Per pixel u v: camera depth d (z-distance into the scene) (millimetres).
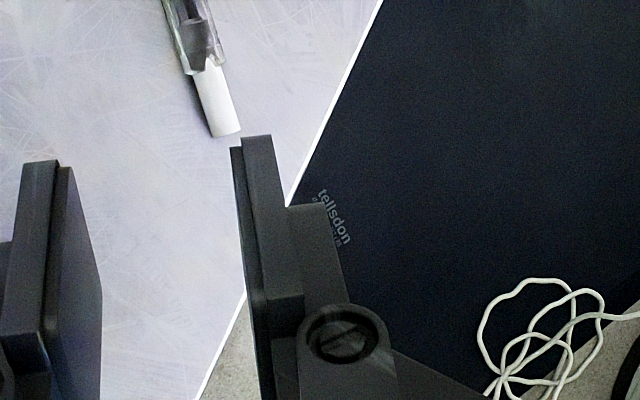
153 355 291
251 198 141
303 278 139
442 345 1335
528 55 1374
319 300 135
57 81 276
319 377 117
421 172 1309
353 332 125
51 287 129
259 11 301
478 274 1355
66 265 136
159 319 292
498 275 1370
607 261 1452
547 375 1429
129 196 286
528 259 1390
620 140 1452
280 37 304
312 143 310
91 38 279
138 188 287
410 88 1296
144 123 287
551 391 1433
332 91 312
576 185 1421
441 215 1325
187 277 295
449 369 1342
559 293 1416
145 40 286
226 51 297
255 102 301
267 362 134
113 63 282
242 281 302
